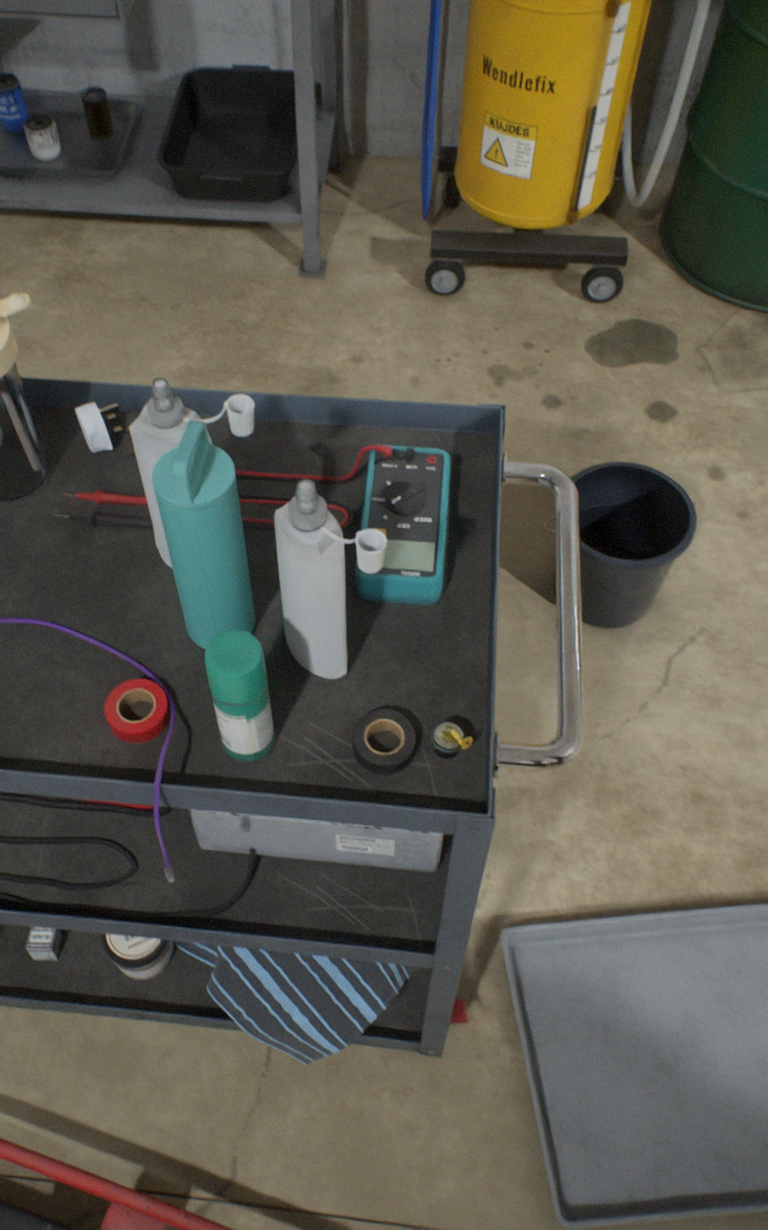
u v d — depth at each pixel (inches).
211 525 37.05
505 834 75.62
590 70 89.36
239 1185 63.95
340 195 117.98
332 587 37.63
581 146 94.72
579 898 72.93
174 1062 67.82
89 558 46.34
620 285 104.58
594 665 83.23
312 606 38.66
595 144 95.26
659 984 69.52
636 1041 67.64
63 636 44.08
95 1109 66.48
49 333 106.69
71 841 54.77
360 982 62.34
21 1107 66.71
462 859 40.24
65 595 45.26
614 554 88.98
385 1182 63.81
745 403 98.46
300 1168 64.34
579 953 70.72
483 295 108.04
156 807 38.51
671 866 74.03
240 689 36.36
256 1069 67.43
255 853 53.68
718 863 74.08
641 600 82.06
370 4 109.30
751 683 81.96
